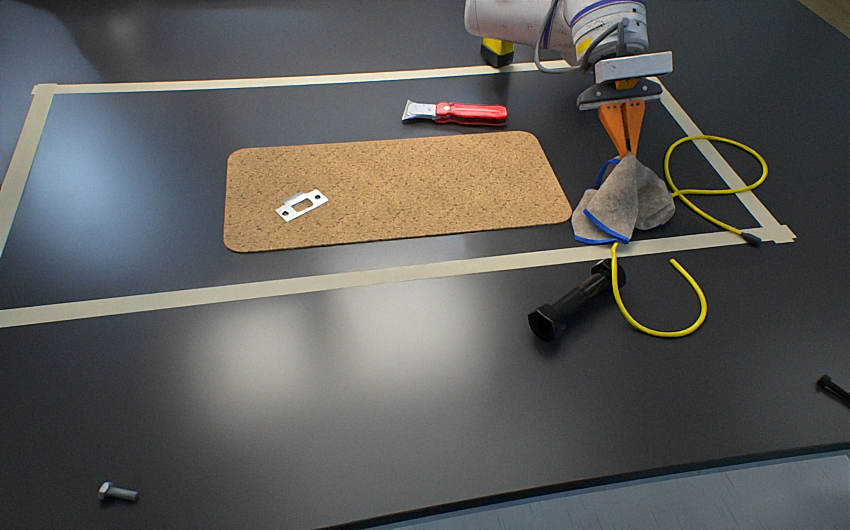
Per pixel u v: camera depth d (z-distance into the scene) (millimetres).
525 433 677
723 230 919
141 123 1026
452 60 1223
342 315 776
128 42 1194
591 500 1337
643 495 1351
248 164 966
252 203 906
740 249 893
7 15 1226
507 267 846
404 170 977
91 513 604
